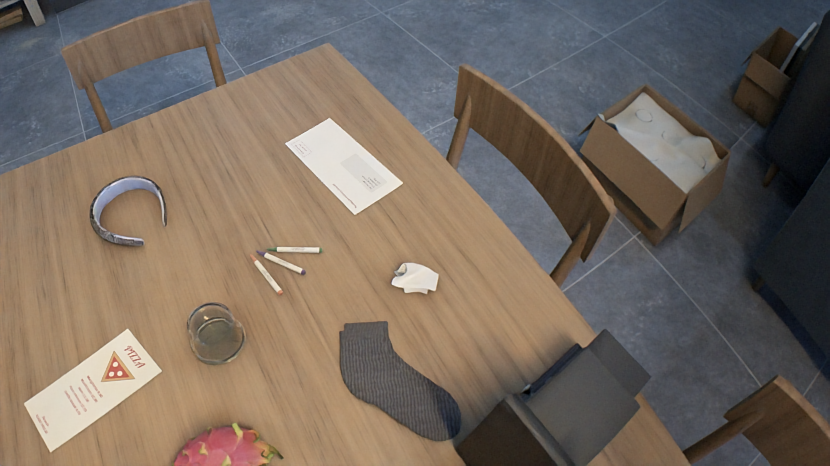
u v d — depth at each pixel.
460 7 2.341
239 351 0.715
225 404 0.666
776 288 0.783
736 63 1.476
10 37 3.449
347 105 1.036
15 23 3.595
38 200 1.088
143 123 1.180
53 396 0.741
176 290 0.835
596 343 0.450
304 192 0.908
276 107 1.094
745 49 1.498
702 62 1.564
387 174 0.878
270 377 0.678
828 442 0.216
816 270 0.639
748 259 0.977
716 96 1.425
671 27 1.768
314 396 0.638
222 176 0.995
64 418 0.708
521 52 1.989
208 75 2.502
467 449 0.480
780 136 0.965
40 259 0.964
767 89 1.165
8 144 2.549
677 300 1.032
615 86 1.673
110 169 1.098
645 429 0.420
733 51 1.523
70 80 2.820
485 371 0.577
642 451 0.403
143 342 0.778
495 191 1.562
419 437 0.547
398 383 0.605
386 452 0.548
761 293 0.886
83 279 0.903
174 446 0.638
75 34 3.199
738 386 0.765
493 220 0.740
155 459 0.630
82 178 1.101
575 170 0.701
